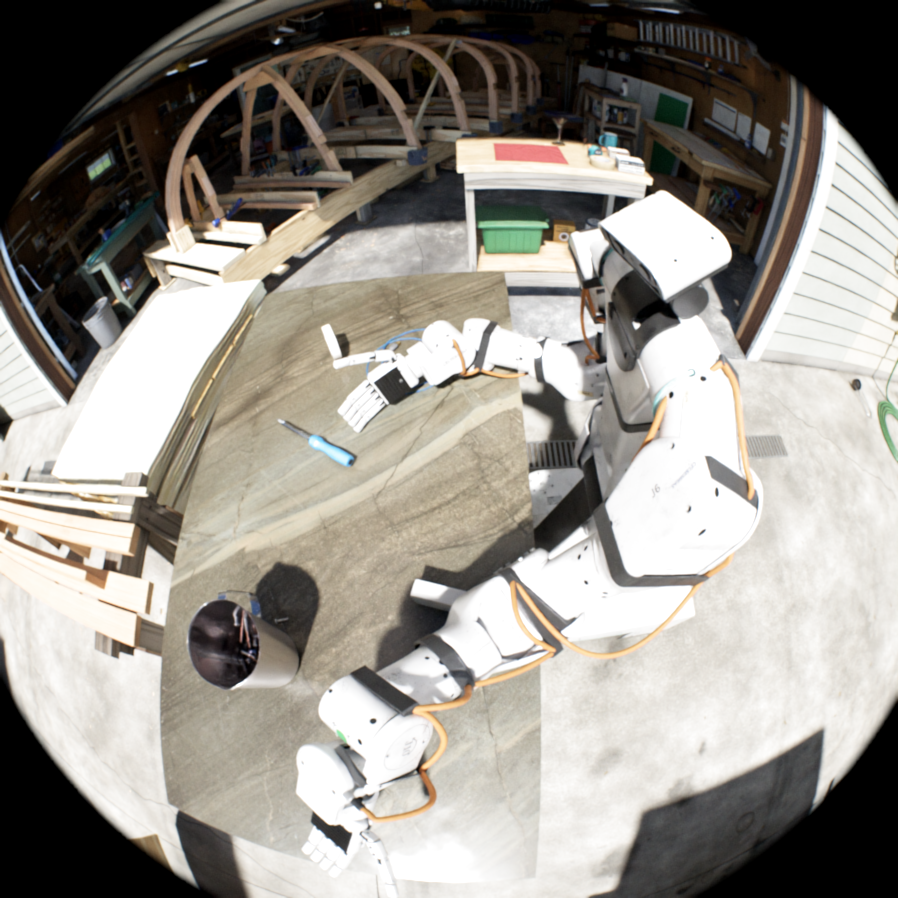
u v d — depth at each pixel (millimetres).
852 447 1625
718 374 357
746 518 346
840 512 1439
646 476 374
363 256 2649
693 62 1867
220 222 2251
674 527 328
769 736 971
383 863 300
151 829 743
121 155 6538
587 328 2136
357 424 875
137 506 923
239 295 1689
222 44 2432
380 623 682
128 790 864
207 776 497
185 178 2017
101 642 687
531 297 2290
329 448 844
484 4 2266
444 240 2687
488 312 1073
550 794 1034
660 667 1245
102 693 1160
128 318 2712
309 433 902
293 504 812
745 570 1390
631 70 3411
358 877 828
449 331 838
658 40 2301
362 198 2744
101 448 1283
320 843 350
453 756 550
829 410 1775
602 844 872
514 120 3547
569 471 1271
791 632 1201
